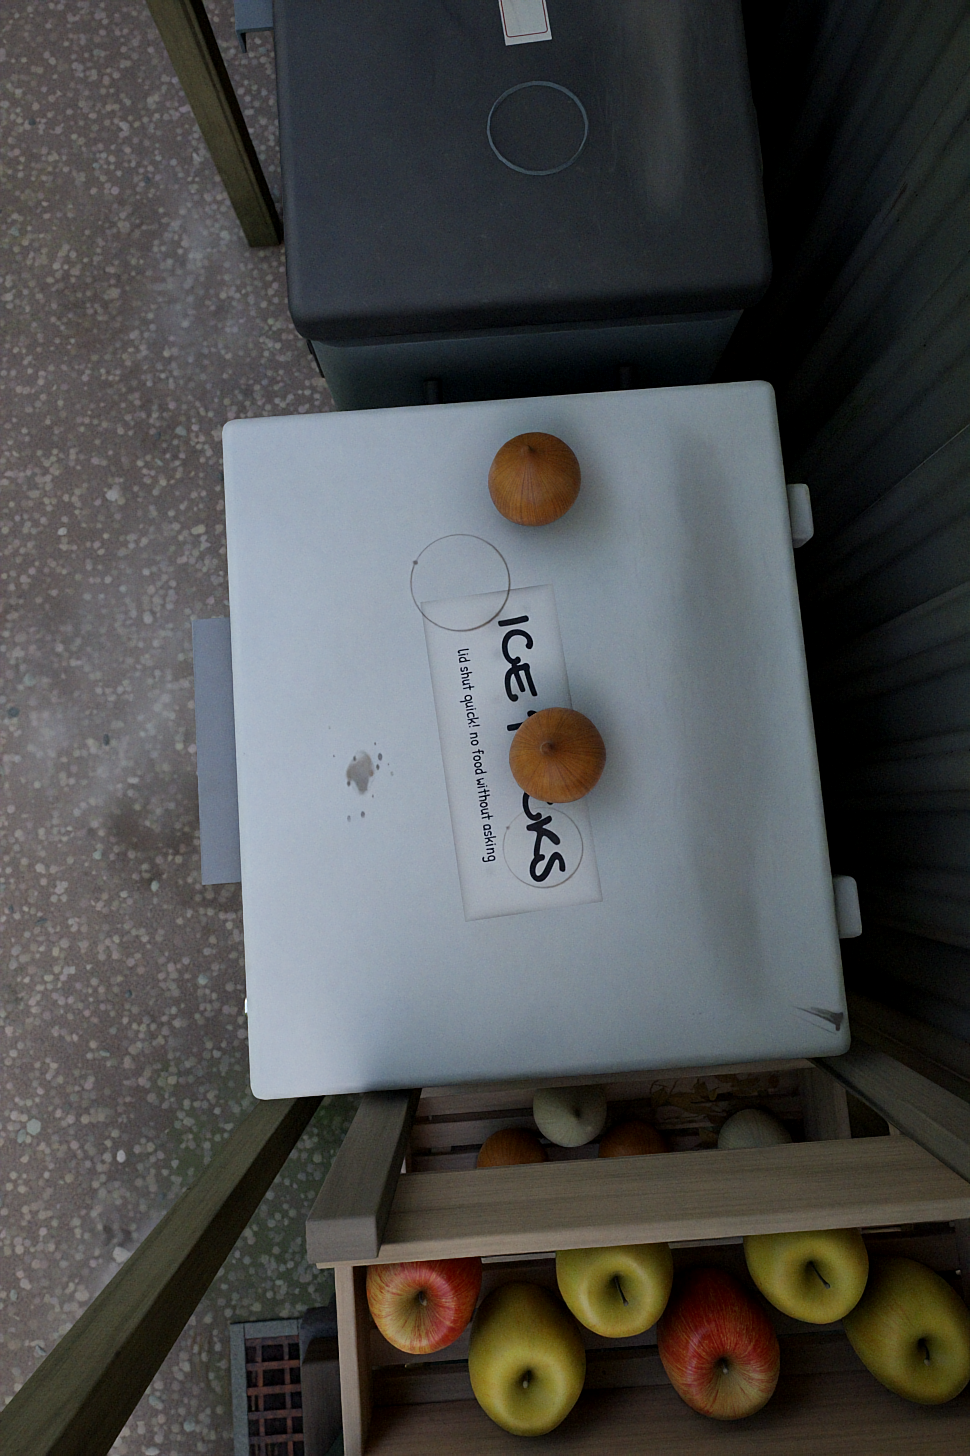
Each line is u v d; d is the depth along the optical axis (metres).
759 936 0.670
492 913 0.673
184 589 1.565
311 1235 0.478
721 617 0.698
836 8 0.839
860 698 0.955
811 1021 0.663
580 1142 0.836
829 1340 0.586
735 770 0.685
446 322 0.737
